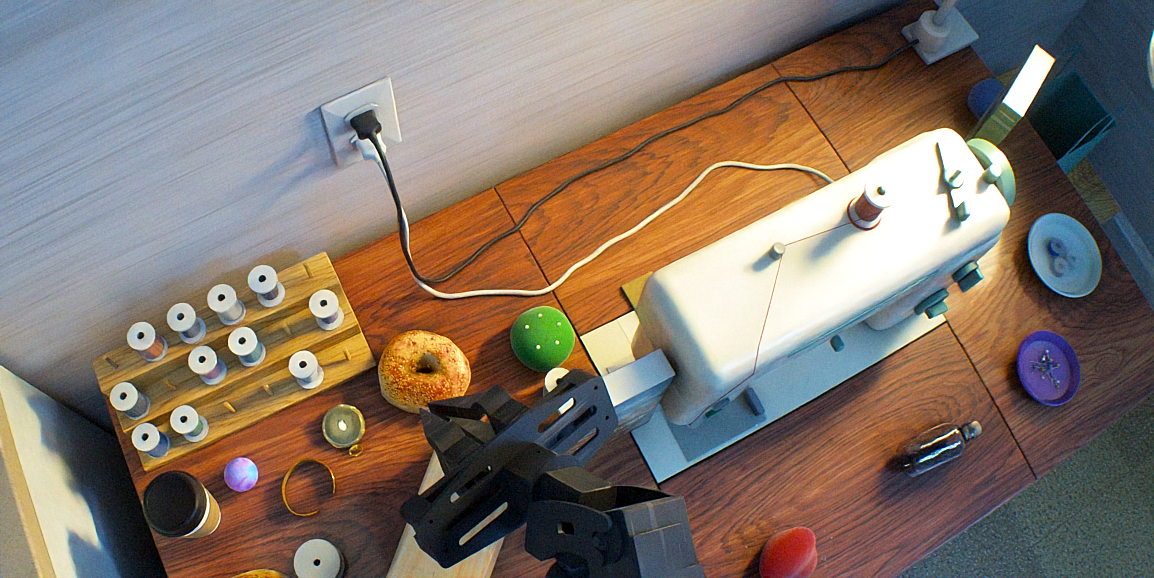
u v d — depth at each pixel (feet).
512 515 1.839
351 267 3.487
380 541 3.117
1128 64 4.610
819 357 3.096
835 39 3.540
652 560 1.448
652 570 1.443
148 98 2.383
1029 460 2.835
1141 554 4.635
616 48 3.113
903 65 3.454
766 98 3.489
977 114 3.231
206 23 2.227
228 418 3.307
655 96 3.554
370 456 3.226
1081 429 2.832
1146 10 4.282
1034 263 3.007
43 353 3.343
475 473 1.775
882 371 3.046
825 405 3.040
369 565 3.093
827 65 3.503
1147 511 4.718
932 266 2.448
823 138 3.393
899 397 3.003
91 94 2.274
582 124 3.515
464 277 3.408
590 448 1.900
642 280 3.290
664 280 2.536
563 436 1.924
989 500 2.817
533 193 3.487
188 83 2.398
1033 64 2.706
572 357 3.244
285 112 2.690
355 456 3.234
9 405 3.093
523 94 3.143
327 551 3.032
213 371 3.187
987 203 2.451
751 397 3.037
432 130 3.114
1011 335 3.002
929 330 3.060
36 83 2.153
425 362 3.253
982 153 2.544
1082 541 4.755
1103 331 2.936
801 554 2.735
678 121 3.507
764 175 3.376
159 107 2.434
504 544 3.052
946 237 2.440
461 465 1.831
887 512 2.874
